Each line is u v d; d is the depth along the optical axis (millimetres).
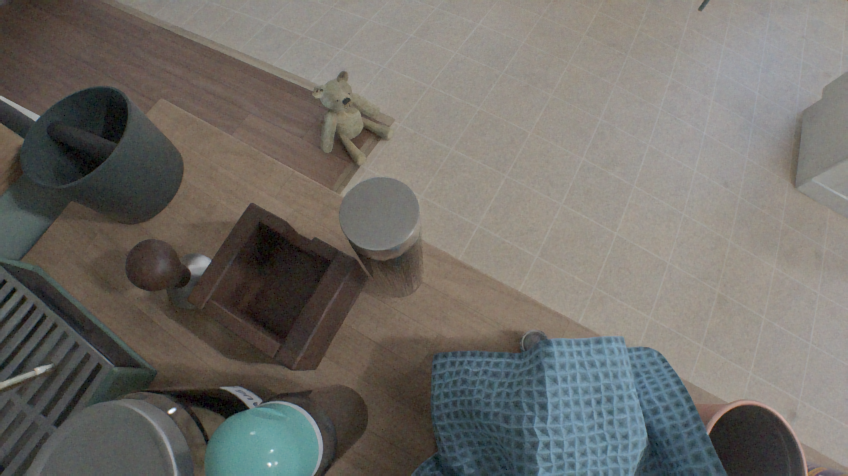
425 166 1432
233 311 300
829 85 1507
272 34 1659
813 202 1442
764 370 1202
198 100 1527
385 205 225
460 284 366
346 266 301
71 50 1642
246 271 327
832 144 1341
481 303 361
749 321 1262
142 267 275
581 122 1522
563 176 1435
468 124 1500
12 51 1638
